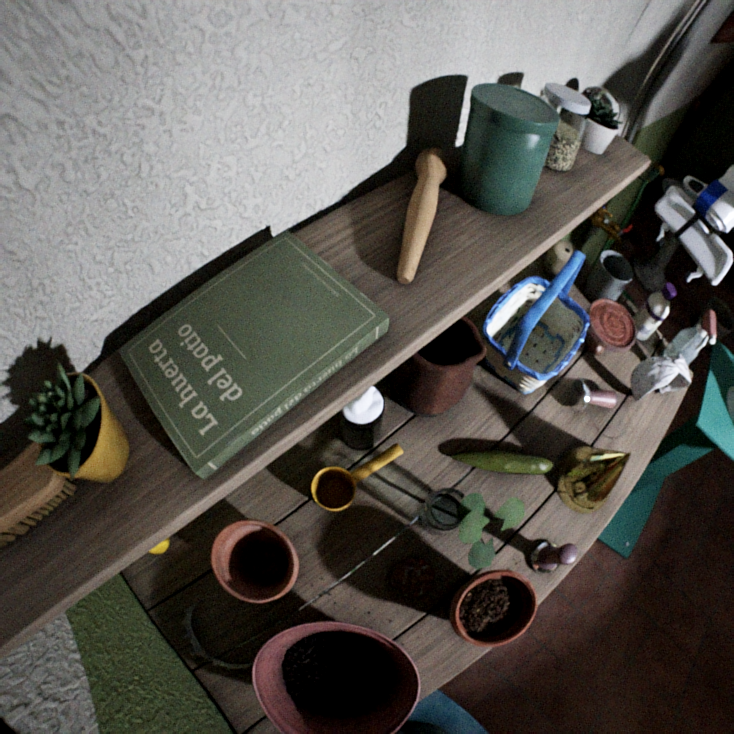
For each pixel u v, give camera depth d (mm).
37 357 274
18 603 222
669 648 1136
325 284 354
